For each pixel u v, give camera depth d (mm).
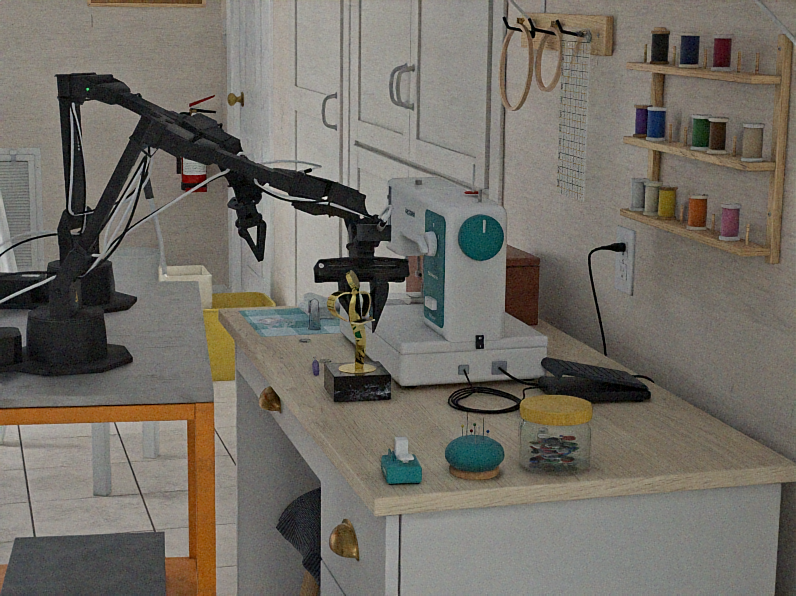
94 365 2475
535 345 2473
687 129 2423
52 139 6518
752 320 2248
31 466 4475
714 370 2370
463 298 2423
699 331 2413
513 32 3035
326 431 2199
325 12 4704
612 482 1998
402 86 3924
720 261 2336
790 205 2131
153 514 4078
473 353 2447
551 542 2008
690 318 2441
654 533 2048
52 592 2890
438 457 2082
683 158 2441
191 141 2510
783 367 2168
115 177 2464
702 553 2074
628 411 2325
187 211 6736
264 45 5883
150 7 6523
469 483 1973
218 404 5173
